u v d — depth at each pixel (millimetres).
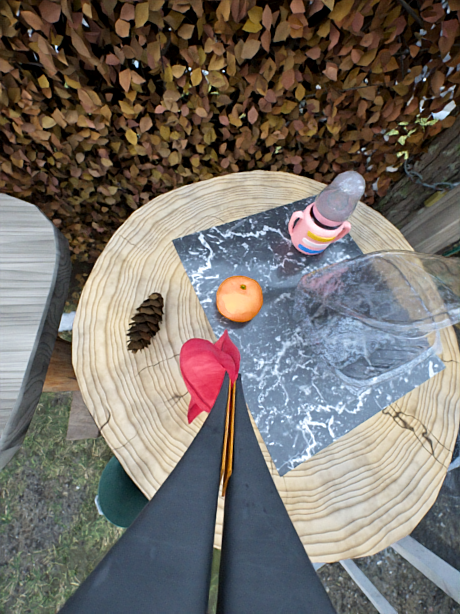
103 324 320
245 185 440
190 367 161
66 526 1014
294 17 421
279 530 76
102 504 856
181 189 419
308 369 328
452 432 324
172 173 709
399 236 441
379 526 275
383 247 427
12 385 316
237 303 297
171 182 720
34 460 1081
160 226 386
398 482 294
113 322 322
